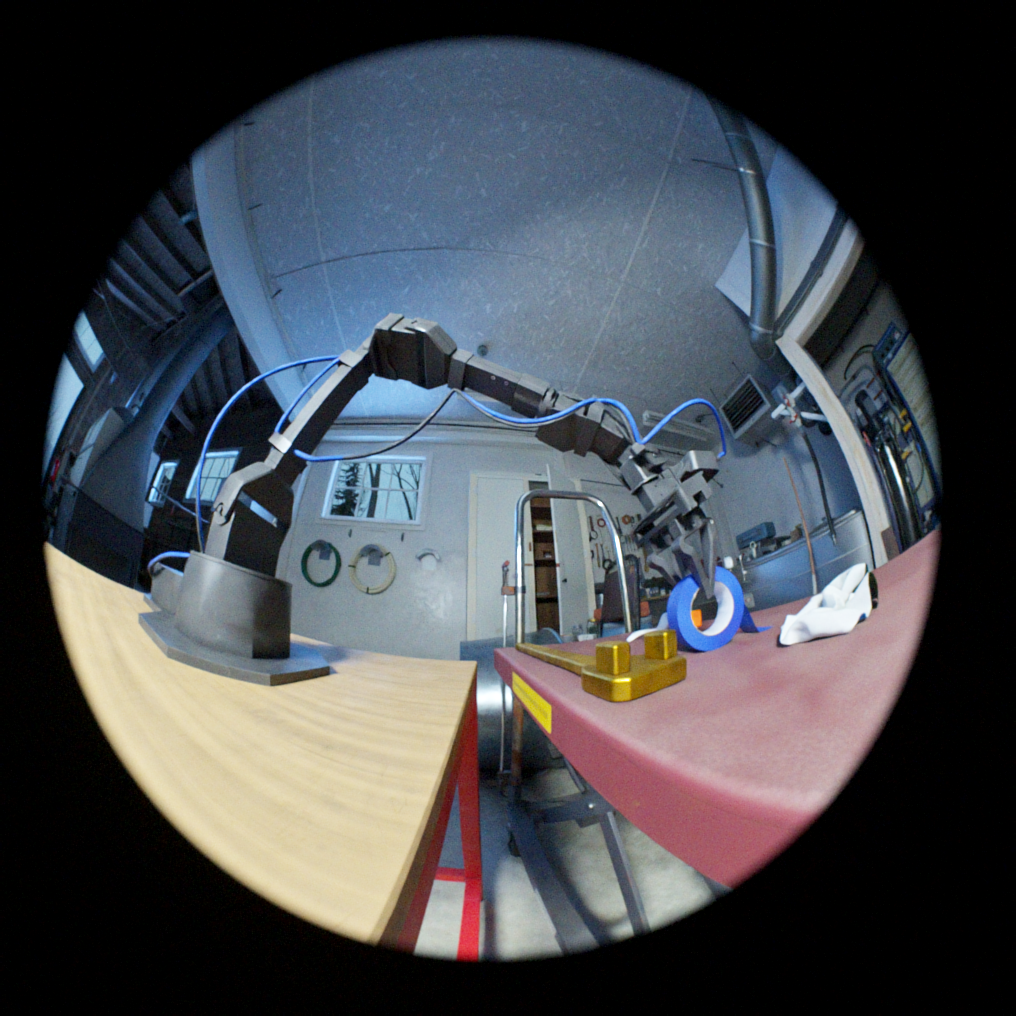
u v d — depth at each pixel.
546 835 0.304
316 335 1.863
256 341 1.422
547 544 2.634
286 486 0.230
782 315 0.682
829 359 0.868
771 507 2.256
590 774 0.088
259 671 0.107
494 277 1.601
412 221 1.121
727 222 0.653
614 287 1.574
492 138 0.560
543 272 1.543
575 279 1.569
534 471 3.152
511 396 0.318
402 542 2.604
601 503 0.772
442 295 1.729
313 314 1.654
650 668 0.134
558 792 0.521
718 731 0.051
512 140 0.571
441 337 0.291
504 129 0.488
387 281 1.547
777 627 0.140
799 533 1.026
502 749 0.445
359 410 2.887
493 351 2.274
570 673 0.230
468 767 0.256
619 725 0.092
